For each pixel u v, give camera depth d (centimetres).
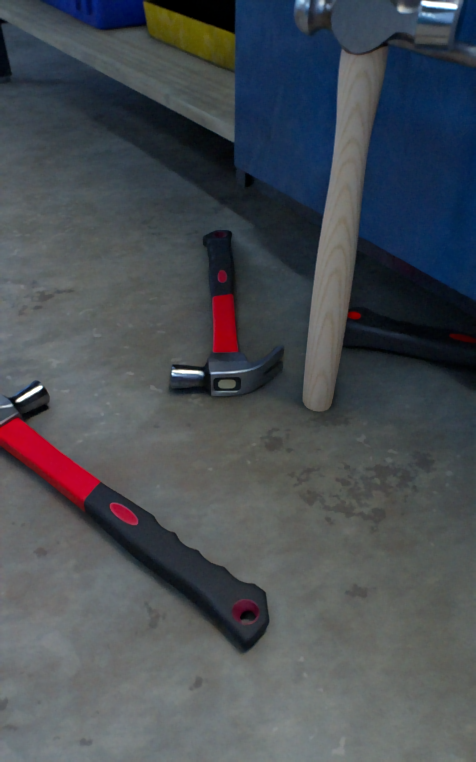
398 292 75.2
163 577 45.5
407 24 36.8
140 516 47.5
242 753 37.4
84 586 45.8
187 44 95.5
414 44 37.5
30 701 39.8
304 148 59.2
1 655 42.0
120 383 63.1
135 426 58.4
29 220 90.5
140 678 40.8
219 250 78.6
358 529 49.4
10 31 179.2
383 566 46.9
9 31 179.2
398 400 60.7
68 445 56.6
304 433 57.5
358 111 41.2
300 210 67.7
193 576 43.7
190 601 44.8
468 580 45.9
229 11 110.2
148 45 101.1
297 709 39.2
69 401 61.1
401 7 36.6
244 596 43.2
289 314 72.0
